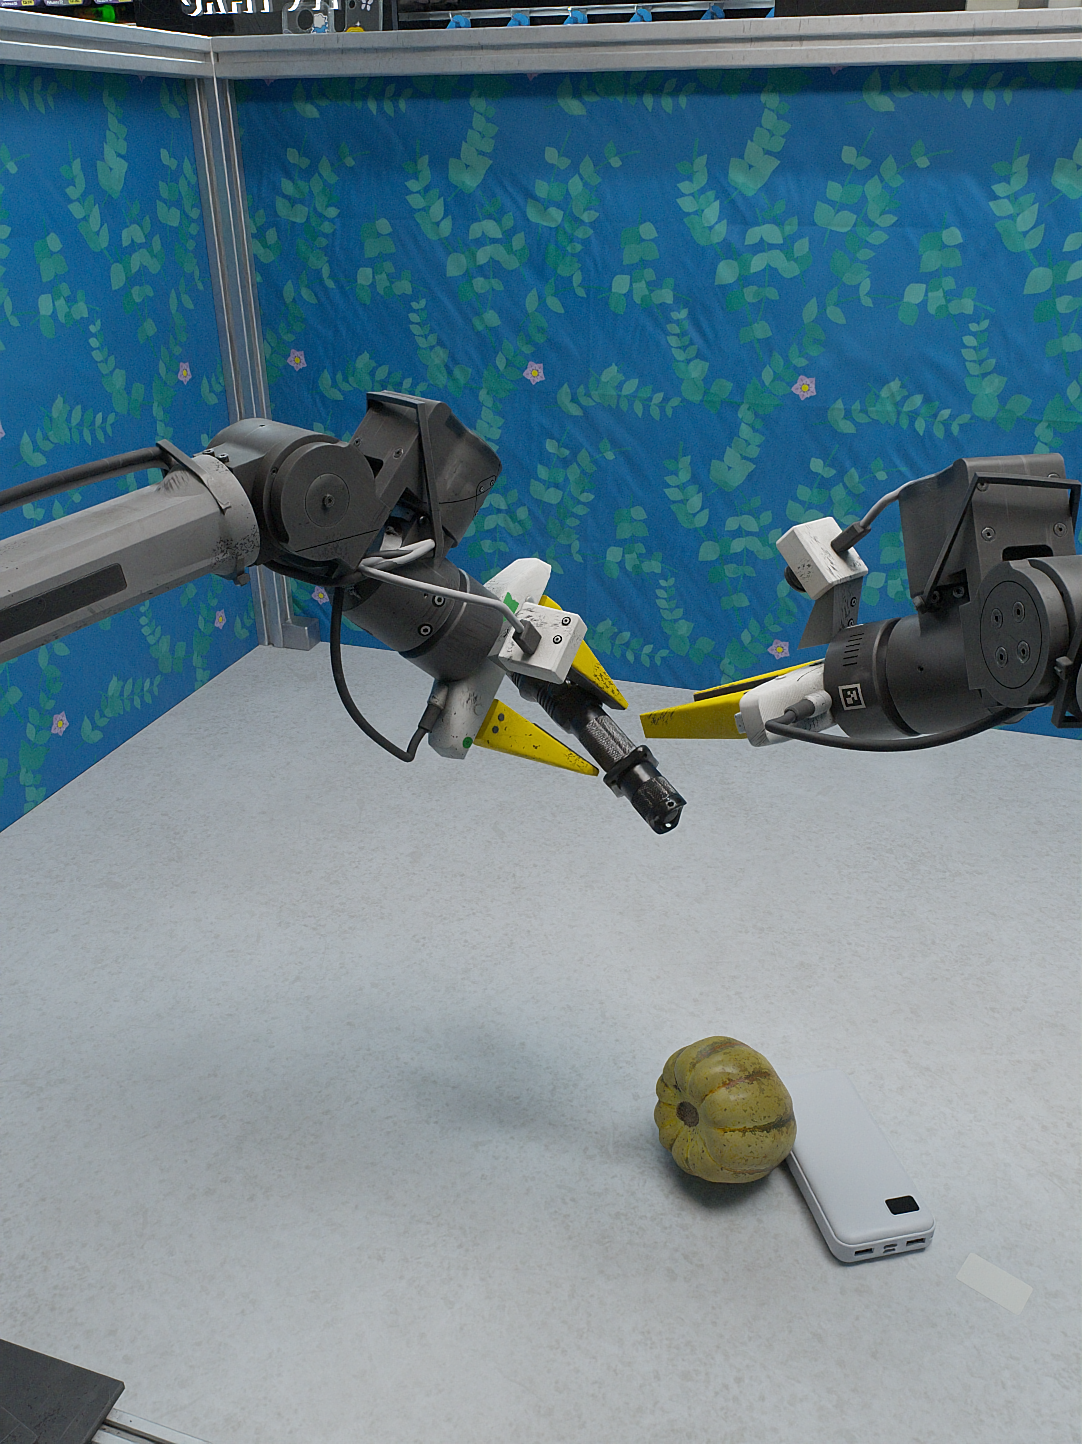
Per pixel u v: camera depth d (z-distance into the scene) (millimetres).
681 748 1329
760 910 1048
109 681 1307
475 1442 620
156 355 1308
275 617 1577
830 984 956
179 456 515
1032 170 1112
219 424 1445
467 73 1219
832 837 1157
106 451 1249
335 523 543
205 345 1394
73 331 1176
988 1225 743
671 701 1440
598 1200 762
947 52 1059
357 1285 706
